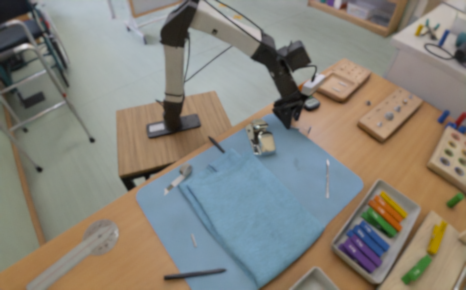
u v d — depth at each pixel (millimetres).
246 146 749
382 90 938
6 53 1073
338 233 545
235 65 2381
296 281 507
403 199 608
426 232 544
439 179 665
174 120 865
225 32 622
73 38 2845
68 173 1568
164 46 649
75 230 579
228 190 639
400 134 783
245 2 3482
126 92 2118
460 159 680
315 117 835
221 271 514
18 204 1213
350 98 902
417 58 871
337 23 3049
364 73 960
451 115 862
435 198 625
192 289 497
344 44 2678
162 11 3291
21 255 936
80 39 2817
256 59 666
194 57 2481
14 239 959
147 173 822
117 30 2934
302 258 539
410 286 468
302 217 584
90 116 1924
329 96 895
